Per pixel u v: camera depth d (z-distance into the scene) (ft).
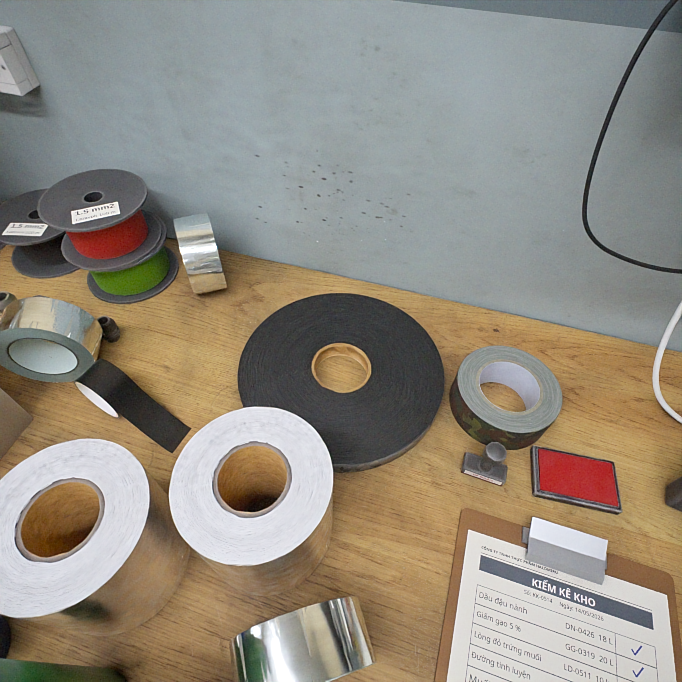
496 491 1.779
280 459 1.377
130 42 1.877
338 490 1.772
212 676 1.405
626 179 1.712
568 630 1.484
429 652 1.452
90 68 2.024
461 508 1.736
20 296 2.386
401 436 1.828
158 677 1.402
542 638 1.470
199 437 1.386
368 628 1.490
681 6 1.306
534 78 1.550
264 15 1.649
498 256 2.148
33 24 1.944
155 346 2.195
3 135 2.501
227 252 2.625
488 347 2.014
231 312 2.339
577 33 1.423
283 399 1.929
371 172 2.007
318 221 2.308
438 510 1.730
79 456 1.343
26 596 1.117
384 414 1.889
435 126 1.771
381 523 1.697
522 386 2.011
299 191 2.200
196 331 2.257
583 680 1.403
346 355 2.172
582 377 2.120
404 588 1.564
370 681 1.403
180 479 1.305
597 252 1.979
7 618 1.492
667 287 2.009
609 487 1.749
